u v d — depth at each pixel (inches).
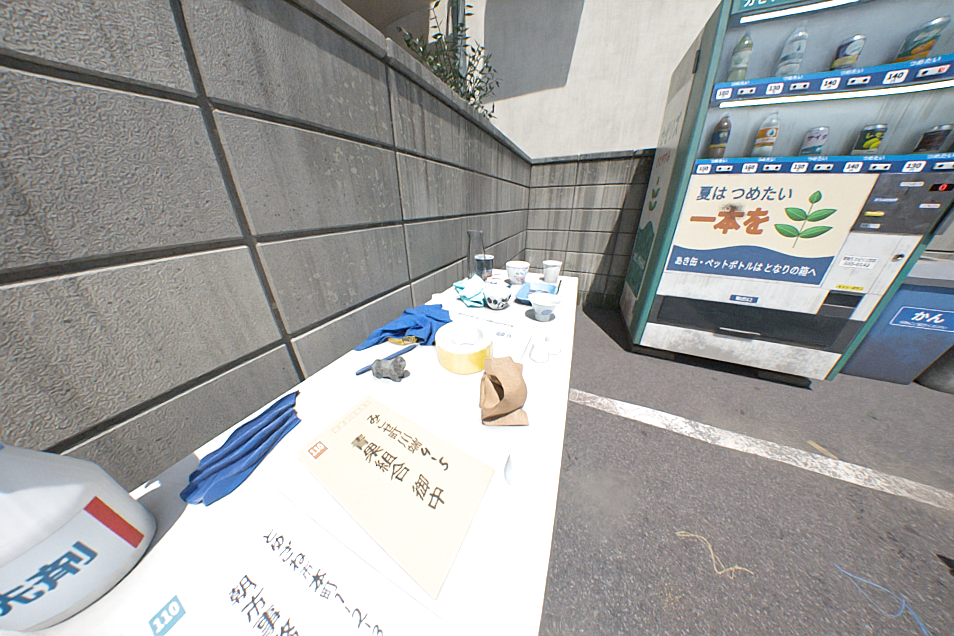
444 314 25.00
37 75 7.29
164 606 6.26
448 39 89.59
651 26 63.33
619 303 81.68
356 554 7.71
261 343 16.00
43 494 5.54
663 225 49.80
